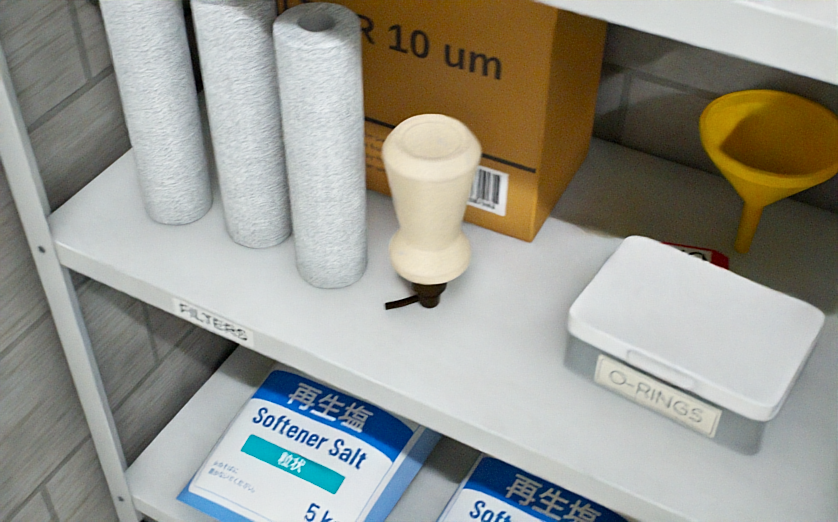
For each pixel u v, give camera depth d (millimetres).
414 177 795
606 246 984
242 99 868
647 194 1037
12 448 1113
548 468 826
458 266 872
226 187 942
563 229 1001
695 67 1005
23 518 1172
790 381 793
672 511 784
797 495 792
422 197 809
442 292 910
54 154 1017
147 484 1278
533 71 864
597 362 884
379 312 925
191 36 1141
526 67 864
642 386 835
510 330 910
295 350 901
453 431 859
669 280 868
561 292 942
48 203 1033
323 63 784
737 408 790
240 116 879
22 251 1024
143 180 978
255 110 878
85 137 1047
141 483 1279
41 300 1073
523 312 925
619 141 1101
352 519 1180
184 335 1337
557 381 870
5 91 873
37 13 937
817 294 941
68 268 1093
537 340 902
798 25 511
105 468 1248
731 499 790
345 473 1203
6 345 1050
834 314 923
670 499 790
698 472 807
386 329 911
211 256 975
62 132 1016
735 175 871
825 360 886
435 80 916
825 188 1016
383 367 880
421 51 904
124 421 1283
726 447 823
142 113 917
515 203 962
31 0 925
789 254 977
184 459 1304
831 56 512
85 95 1027
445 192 805
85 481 1254
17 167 935
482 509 1167
